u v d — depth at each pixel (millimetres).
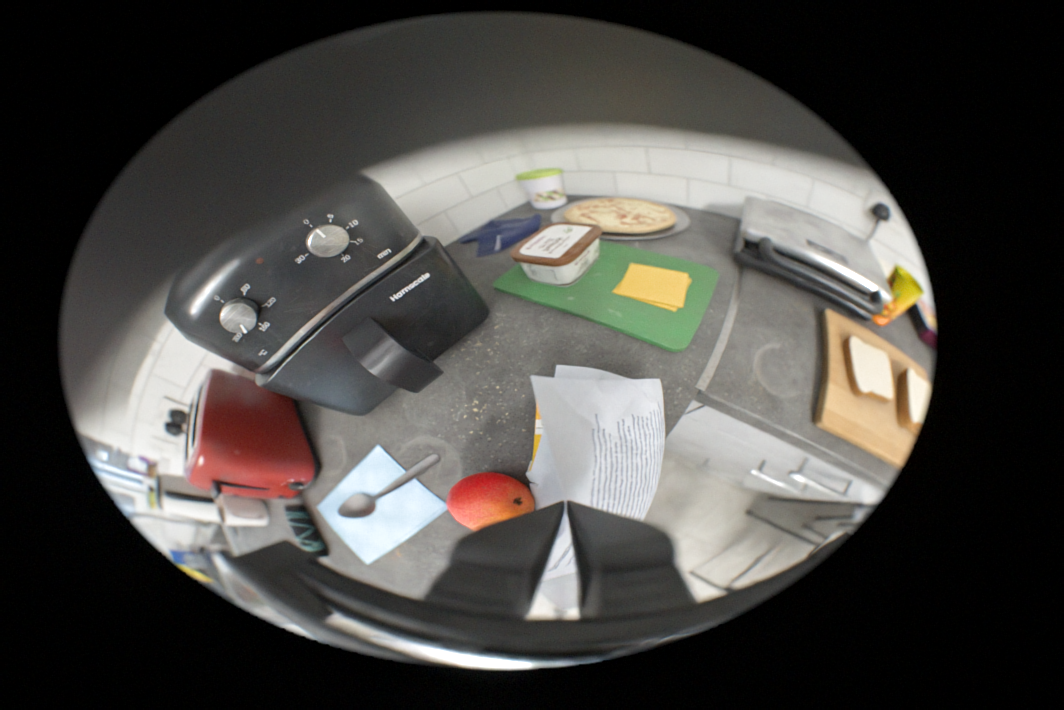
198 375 278
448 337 293
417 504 205
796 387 146
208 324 107
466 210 553
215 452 136
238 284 112
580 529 53
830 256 117
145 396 164
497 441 238
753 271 254
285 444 245
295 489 211
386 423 293
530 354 297
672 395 209
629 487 122
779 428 134
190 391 265
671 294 266
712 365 209
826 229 126
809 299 185
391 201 173
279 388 179
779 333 190
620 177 462
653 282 287
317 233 123
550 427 110
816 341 155
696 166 295
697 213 389
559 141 428
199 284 91
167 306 80
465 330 305
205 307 100
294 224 117
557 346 292
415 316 243
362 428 298
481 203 566
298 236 125
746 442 243
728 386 188
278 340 158
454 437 255
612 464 124
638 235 383
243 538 167
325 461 276
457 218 552
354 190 132
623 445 135
